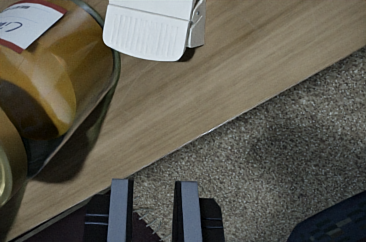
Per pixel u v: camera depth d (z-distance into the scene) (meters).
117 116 0.458
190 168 1.504
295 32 0.379
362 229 1.413
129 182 0.231
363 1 0.354
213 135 1.435
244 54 0.398
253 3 0.379
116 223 0.213
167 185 1.555
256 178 1.451
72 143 0.487
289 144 1.376
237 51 0.399
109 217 0.215
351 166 1.348
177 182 0.233
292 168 1.404
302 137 1.356
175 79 0.425
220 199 1.519
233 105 0.420
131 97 0.445
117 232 0.209
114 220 0.214
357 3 0.356
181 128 0.444
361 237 1.424
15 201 0.545
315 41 0.377
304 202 1.438
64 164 0.501
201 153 1.471
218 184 1.498
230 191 1.496
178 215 0.218
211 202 0.232
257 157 1.422
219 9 0.389
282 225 1.492
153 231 1.649
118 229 0.210
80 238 1.758
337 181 1.379
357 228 1.414
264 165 1.426
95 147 0.480
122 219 0.215
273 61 0.394
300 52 0.384
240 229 1.543
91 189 0.504
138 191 1.599
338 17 0.365
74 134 0.481
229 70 0.408
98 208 0.225
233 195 1.499
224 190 1.501
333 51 0.376
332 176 1.377
